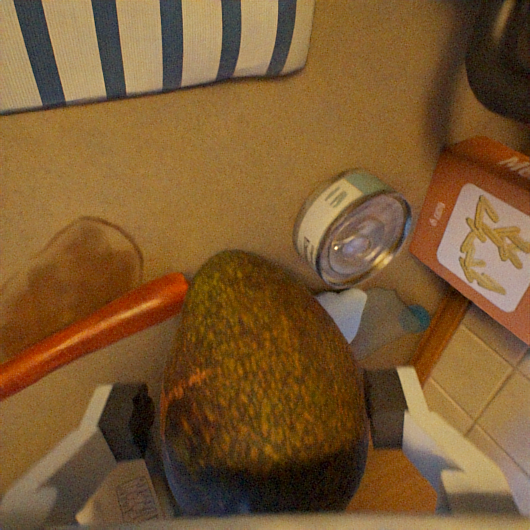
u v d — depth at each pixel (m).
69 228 0.253
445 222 0.395
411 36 0.293
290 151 0.299
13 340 0.279
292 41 0.237
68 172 0.235
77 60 0.203
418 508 0.442
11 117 0.209
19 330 0.277
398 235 0.364
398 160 0.359
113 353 0.329
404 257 0.454
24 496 0.119
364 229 0.335
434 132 0.361
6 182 0.224
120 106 0.228
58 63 0.200
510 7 0.228
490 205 0.353
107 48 0.206
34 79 0.200
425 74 0.319
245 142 0.277
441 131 0.364
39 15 0.187
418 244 0.432
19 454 0.344
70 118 0.220
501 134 0.407
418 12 0.285
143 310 0.284
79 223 0.255
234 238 0.321
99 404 0.141
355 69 0.286
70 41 0.197
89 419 0.137
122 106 0.228
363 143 0.329
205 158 0.269
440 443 0.117
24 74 0.197
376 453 0.478
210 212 0.296
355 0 0.259
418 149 0.364
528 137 0.431
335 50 0.271
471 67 0.239
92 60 0.206
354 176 0.331
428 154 0.374
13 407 0.313
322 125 0.299
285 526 0.098
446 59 0.321
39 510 0.116
